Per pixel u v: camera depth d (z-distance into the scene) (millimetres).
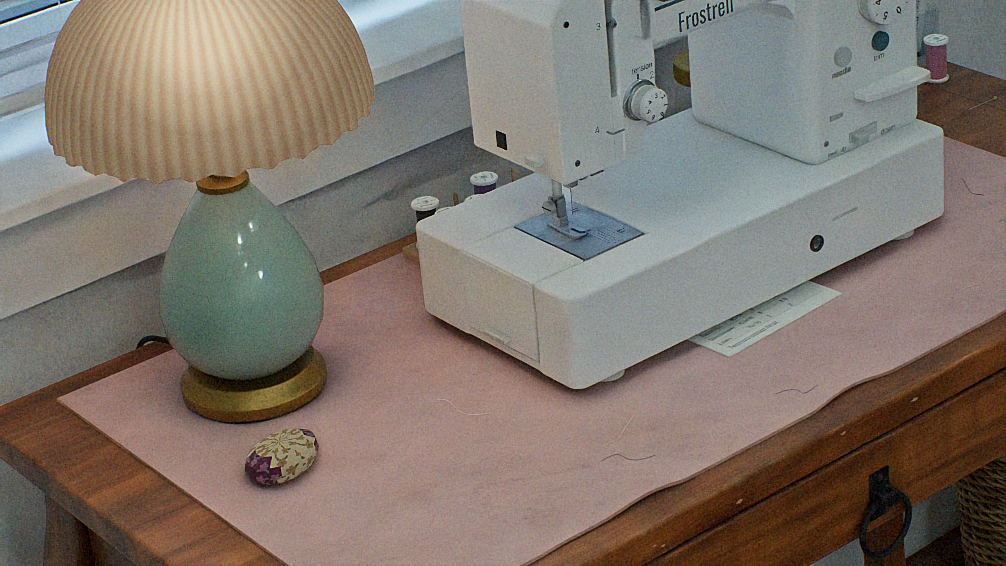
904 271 2015
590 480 1762
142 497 1804
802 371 1879
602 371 1865
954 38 2723
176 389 1945
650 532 1706
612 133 1844
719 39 2033
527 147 1860
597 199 1978
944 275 2002
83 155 1736
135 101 1701
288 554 1710
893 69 2018
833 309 1966
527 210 1972
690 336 1917
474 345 1966
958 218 2096
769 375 1878
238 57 1703
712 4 1878
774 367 1888
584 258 1883
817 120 1979
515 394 1887
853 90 1994
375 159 2191
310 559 1701
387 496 1768
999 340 1903
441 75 2212
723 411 1834
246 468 1792
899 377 1863
